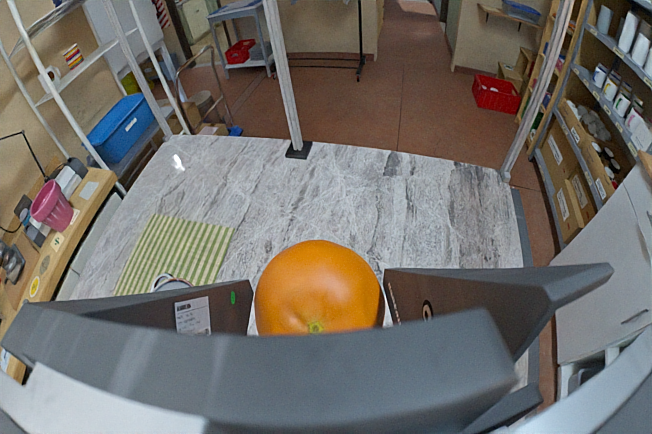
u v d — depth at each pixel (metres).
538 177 1.567
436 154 1.780
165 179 0.689
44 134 0.734
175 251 0.539
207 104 1.978
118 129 0.883
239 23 2.714
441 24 3.588
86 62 0.701
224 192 0.628
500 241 0.473
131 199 0.662
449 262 0.465
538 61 1.453
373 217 0.543
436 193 0.561
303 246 0.115
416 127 1.971
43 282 0.469
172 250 0.541
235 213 0.586
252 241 0.538
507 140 1.816
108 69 1.015
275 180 0.632
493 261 0.451
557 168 1.319
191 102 1.739
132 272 0.514
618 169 0.800
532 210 1.418
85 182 0.701
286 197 0.597
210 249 0.534
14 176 0.602
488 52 2.193
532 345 0.345
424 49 2.904
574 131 1.073
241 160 0.690
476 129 1.914
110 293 0.486
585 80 0.896
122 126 0.901
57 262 0.508
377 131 1.977
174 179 0.683
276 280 0.104
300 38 2.742
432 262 0.470
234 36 2.870
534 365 0.324
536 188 1.513
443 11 3.502
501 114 2.024
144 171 0.729
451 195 0.553
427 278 0.066
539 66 1.478
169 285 0.435
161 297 0.050
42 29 0.514
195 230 0.567
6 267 0.436
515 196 0.535
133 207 0.641
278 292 0.100
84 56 0.841
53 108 0.752
